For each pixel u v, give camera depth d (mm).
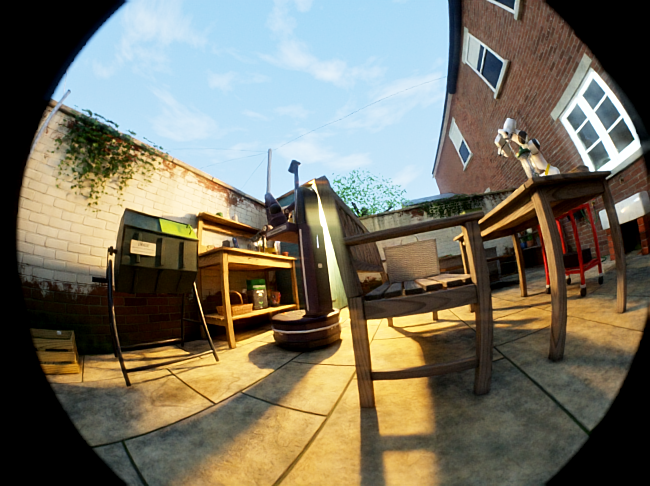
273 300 2267
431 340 1036
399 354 947
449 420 327
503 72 1658
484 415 279
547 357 336
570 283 822
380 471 211
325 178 707
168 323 1160
